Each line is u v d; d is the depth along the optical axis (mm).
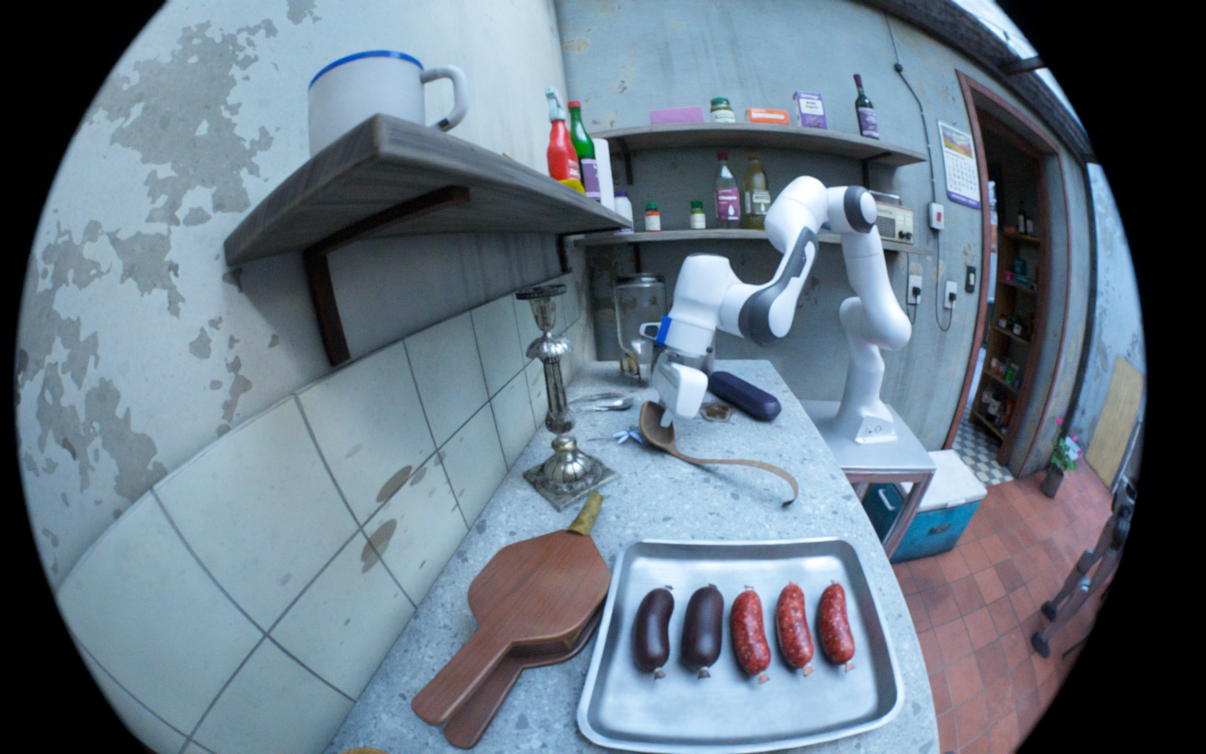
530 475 571
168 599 74
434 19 289
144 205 65
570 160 550
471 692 192
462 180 169
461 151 147
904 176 724
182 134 72
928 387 1008
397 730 188
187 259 117
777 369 1203
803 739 132
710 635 248
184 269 116
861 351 717
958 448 1405
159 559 79
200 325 138
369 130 93
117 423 68
